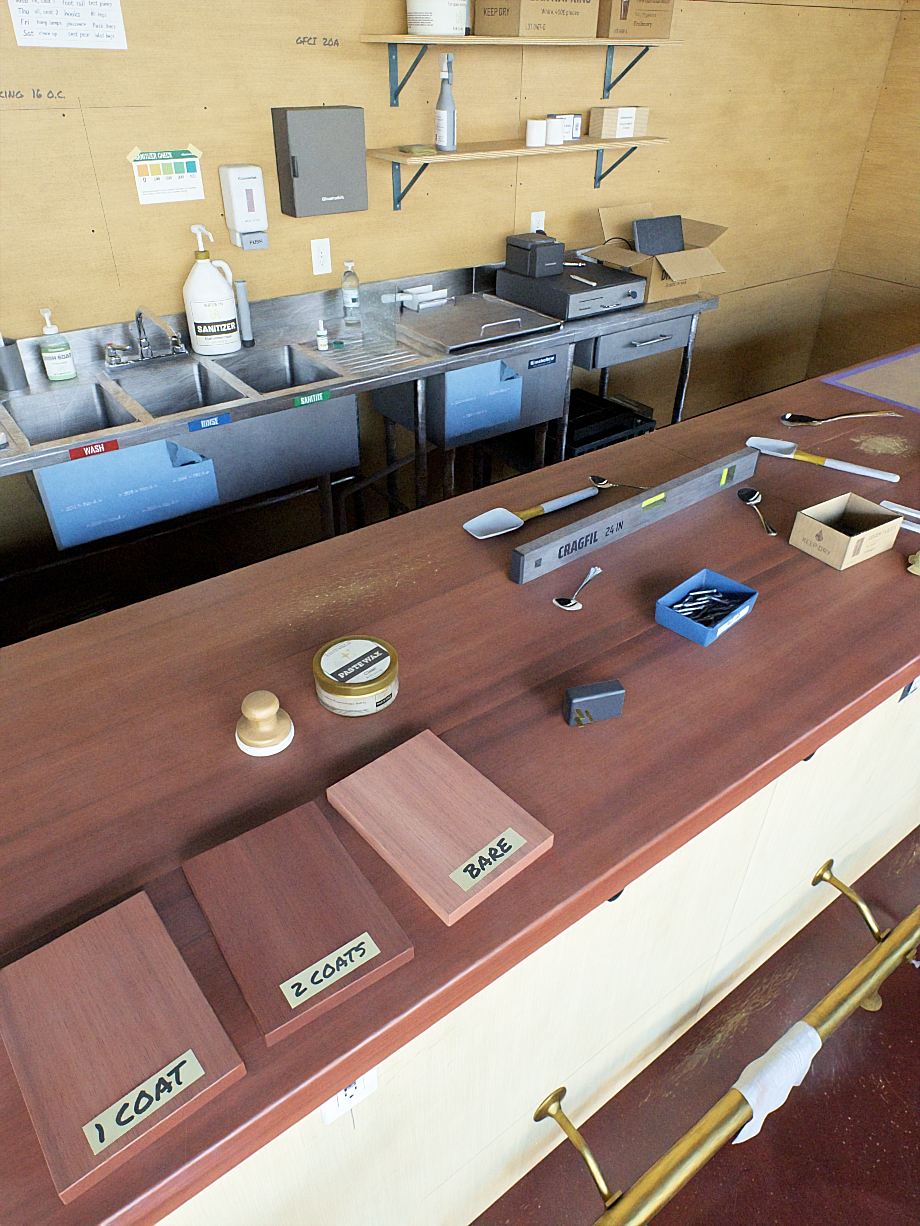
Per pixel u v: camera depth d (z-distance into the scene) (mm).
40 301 2393
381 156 2695
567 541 1241
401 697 1006
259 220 2563
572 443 3440
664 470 1544
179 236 2537
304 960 699
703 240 3250
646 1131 1597
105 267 2454
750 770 914
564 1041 1300
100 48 2195
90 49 2183
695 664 1067
